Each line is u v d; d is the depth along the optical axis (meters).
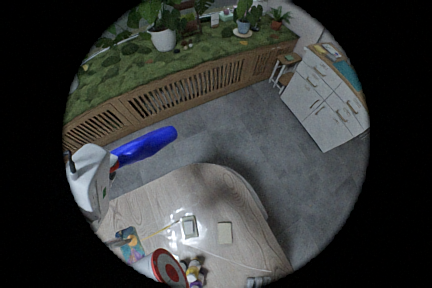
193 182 0.741
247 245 0.615
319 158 1.562
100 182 0.187
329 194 1.386
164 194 0.713
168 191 0.720
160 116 1.695
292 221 1.289
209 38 1.436
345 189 1.398
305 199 1.375
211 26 1.530
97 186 0.180
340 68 1.005
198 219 0.666
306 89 1.397
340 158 1.558
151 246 0.606
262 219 0.664
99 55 1.342
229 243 0.602
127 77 1.189
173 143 1.637
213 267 0.574
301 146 1.626
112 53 1.370
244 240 0.625
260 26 1.578
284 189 1.423
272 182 1.455
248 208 0.687
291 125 1.746
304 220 1.288
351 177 1.453
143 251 0.591
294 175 1.483
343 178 1.453
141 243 0.609
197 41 1.424
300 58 1.637
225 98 1.919
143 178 1.465
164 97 1.606
